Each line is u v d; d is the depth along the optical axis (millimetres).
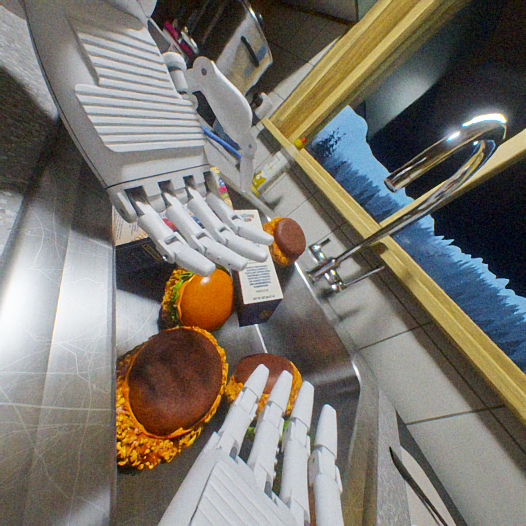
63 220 97
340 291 402
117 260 243
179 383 163
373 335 415
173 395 154
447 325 328
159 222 114
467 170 284
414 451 306
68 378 67
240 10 520
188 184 139
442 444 326
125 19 93
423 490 244
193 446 218
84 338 77
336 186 624
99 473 60
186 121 121
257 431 105
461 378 328
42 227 87
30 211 88
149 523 162
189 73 120
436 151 205
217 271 275
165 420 141
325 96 714
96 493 58
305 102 704
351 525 123
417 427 347
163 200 121
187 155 127
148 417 137
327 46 663
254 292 257
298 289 423
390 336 397
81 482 57
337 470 105
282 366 267
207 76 119
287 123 743
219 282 263
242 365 268
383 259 404
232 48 560
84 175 125
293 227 390
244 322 333
